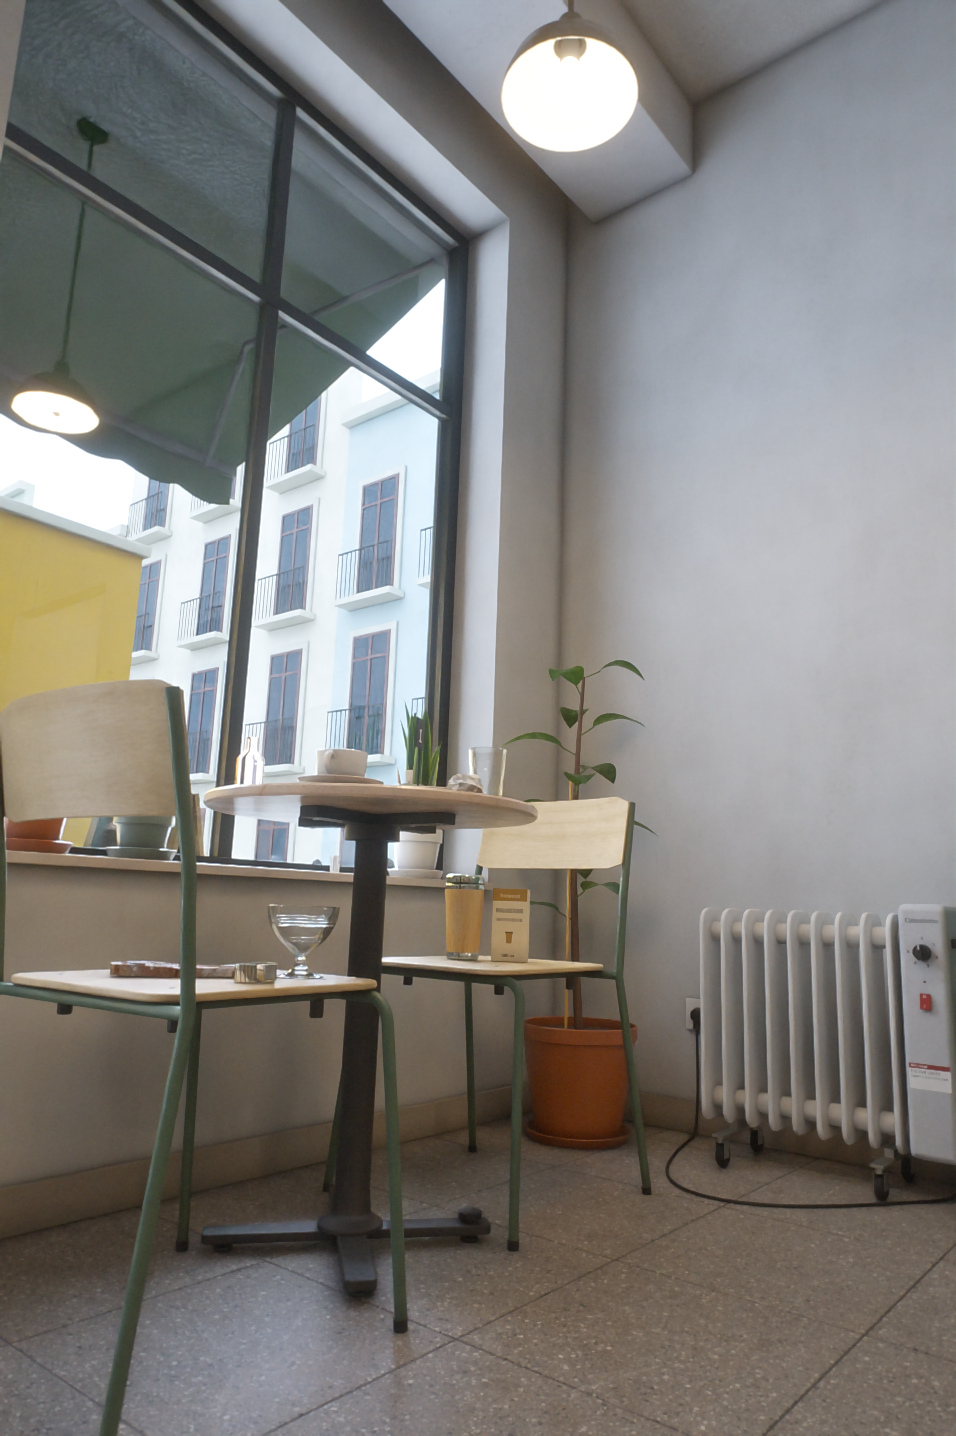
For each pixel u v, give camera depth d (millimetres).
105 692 1141
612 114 1874
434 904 2450
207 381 3530
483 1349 1219
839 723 2416
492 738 2709
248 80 2512
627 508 2956
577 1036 2287
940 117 2530
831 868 2365
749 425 2733
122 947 1771
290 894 2090
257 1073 1977
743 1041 2290
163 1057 1814
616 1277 1474
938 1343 1281
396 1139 1299
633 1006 2643
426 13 2505
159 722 1106
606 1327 1295
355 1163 1575
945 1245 1672
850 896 2324
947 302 2430
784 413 2669
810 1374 1181
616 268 3157
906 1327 1328
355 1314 1309
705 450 2812
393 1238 1278
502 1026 2616
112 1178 1698
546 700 2939
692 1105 2471
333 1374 1141
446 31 2555
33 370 3326
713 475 2780
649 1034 2598
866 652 2404
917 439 2417
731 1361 1209
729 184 2926
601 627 2939
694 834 2617
